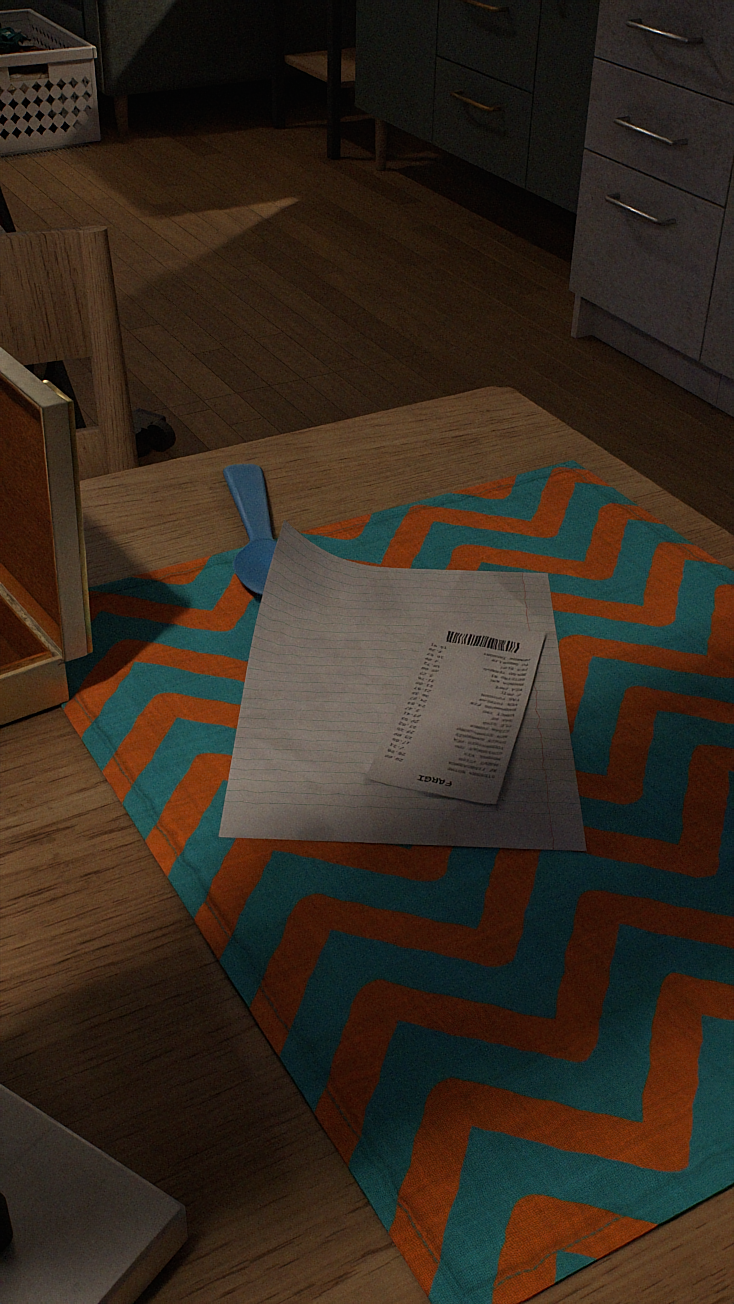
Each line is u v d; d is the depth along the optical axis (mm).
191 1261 418
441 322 2938
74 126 4063
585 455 849
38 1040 484
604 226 2674
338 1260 419
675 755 613
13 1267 396
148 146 3950
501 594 717
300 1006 495
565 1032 488
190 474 820
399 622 693
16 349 1030
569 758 609
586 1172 443
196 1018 493
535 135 3077
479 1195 436
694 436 2524
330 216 3483
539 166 3094
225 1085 470
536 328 2921
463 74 3252
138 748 611
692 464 2435
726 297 2437
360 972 509
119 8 3816
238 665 663
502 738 618
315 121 4195
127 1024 490
